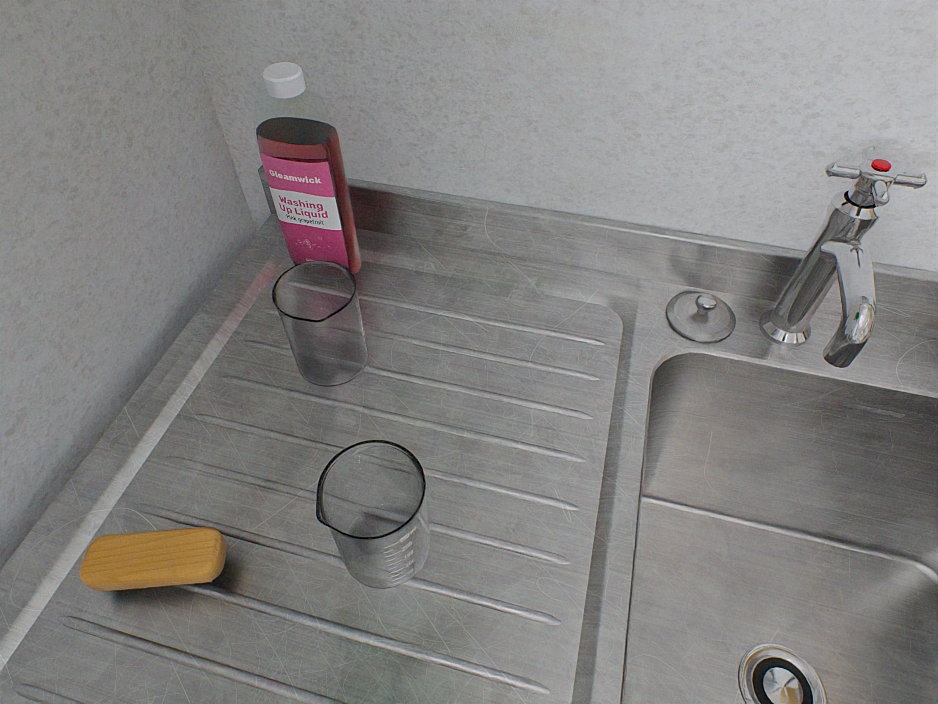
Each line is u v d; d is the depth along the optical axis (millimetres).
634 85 516
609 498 488
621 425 531
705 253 605
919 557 730
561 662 416
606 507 484
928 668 663
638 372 569
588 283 646
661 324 608
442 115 585
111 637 425
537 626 431
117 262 558
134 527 479
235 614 437
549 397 559
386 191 652
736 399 622
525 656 418
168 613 437
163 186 597
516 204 640
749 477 708
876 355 582
